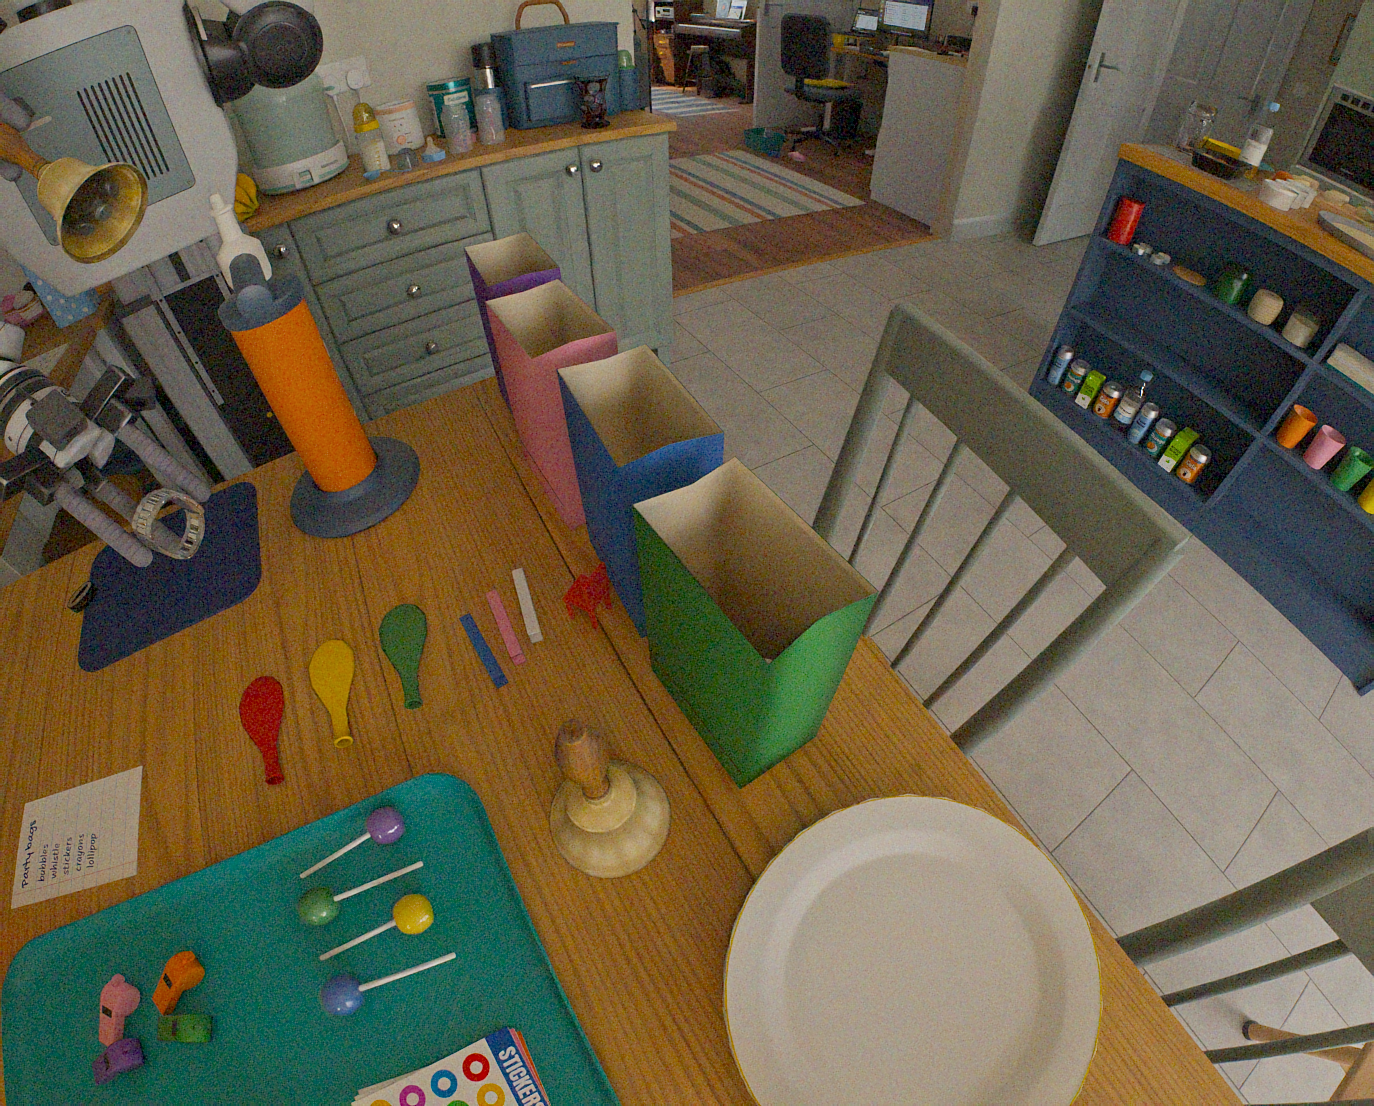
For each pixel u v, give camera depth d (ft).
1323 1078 2.052
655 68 20.223
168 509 1.901
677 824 1.244
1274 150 9.082
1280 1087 2.093
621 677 1.483
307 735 1.357
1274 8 7.560
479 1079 0.875
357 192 3.737
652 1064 0.926
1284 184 3.290
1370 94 4.604
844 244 9.103
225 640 1.534
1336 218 3.263
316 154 3.736
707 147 13.276
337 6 3.657
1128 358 5.278
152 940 0.981
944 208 9.148
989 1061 0.854
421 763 1.325
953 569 4.761
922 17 11.017
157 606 1.594
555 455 1.580
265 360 1.404
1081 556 1.465
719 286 8.005
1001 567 4.766
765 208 10.169
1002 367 6.768
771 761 1.283
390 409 5.164
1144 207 4.447
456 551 1.754
